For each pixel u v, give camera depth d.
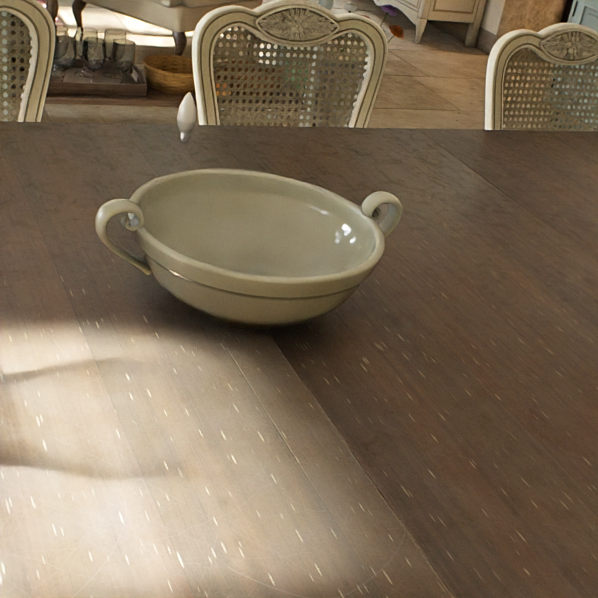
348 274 1.065
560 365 1.200
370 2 6.871
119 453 0.911
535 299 1.353
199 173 1.254
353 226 1.235
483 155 1.874
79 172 1.476
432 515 0.908
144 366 1.045
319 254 1.256
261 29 1.912
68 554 0.789
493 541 0.890
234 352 1.100
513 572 0.858
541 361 1.201
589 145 2.052
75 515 0.829
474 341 1.217
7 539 0.792
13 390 0.969
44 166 1.473
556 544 0.901
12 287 1.144
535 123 2.277
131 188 1.456
